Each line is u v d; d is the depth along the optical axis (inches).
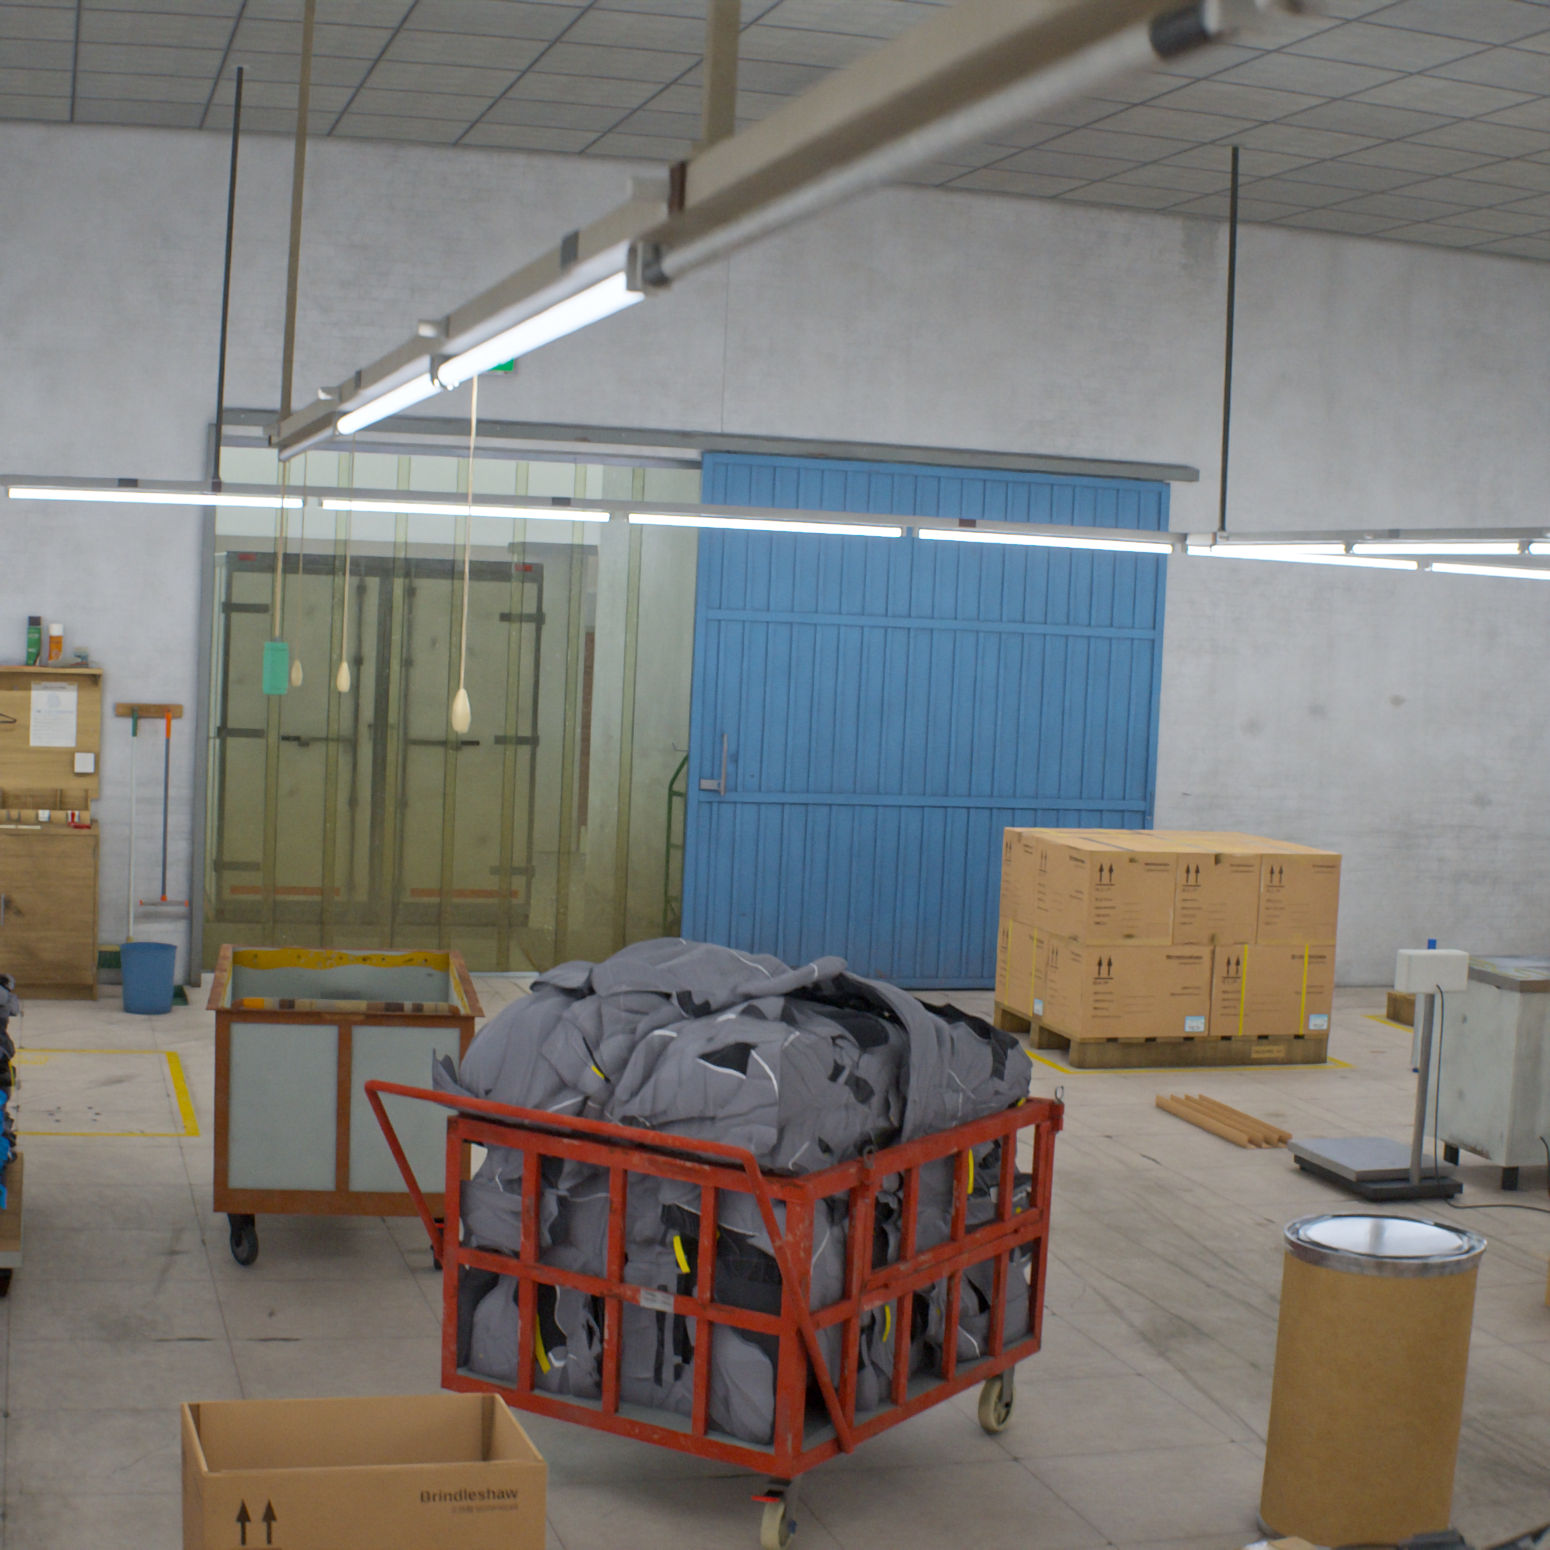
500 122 436.49
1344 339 514.14
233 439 465.28
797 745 487.35
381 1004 268.03
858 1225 198.06
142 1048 396.67
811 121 69.83
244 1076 268.55
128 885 454.91
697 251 84.72
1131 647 504.41
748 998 202.08
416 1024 270.92
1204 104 390.41
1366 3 316.18
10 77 399.35
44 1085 362.66
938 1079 211.91
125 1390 226.24
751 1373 194.51
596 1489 208.48
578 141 453.32
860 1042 204.55
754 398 481.42
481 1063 205.10
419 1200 206.96
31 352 444.33
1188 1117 376.89
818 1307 196.02
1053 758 501.82
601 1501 205.62
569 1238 205.89
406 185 460.12
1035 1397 239.02
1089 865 416.38
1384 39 335.56
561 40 367.71
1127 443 502.79
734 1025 193.37
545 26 358.45
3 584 446.59
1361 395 516.20
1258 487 511.39
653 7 344.18
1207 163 442.41
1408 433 519.92
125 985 428.32
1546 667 533.70
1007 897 451.24
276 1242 283.35
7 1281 252.91
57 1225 283.81
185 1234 284.09
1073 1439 226.52
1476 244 510.66
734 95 84.03
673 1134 195.94
